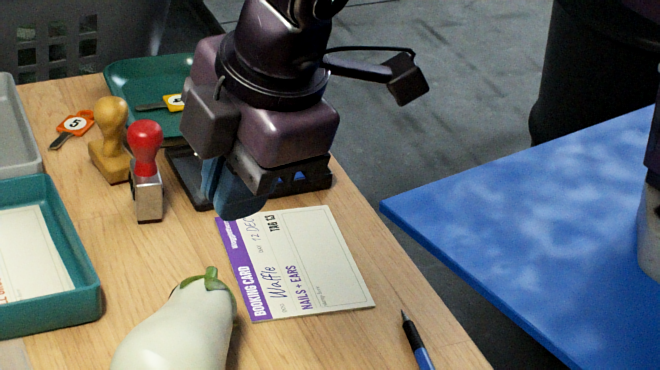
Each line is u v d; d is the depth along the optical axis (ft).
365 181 9.267
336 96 10.202
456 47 10.966
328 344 3.374
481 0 11.718
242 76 2.693
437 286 8.343
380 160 9.498
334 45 10.876
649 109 4.762
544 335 3.700
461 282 8.389
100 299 3.370
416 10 11.482
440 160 9.541
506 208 4.198
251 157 2.760
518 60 10.843
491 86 10.464
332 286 3.557
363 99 10.187
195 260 3.629
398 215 4.136
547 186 4.314
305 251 3.677
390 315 3.482
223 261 3.632
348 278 3.589
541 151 4.487
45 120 4.175
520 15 11.520
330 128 2.753
